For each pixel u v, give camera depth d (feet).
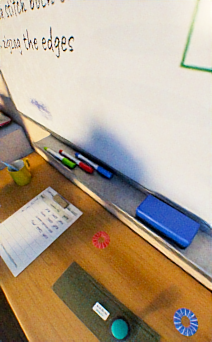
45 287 1.532
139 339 1.208
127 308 1.372
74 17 0.825
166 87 0.707
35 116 2.034
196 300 1.360
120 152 1.210
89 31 0.814
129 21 0.651
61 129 1.703
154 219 1.002
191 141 0.764
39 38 1.130
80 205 2.181
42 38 1.107
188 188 0.933
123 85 0.864
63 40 0.979
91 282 1.541
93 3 0.709
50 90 1.428
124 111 0.963
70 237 1.881
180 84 0.658
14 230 1.972
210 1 0.448
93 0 0.701
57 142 1.828
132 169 1.219
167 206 1.055
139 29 0.643
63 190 2.381
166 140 0.865
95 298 1.444
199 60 0.561
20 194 2.386
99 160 1.477
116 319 1.304
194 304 1.342
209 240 0.969
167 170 0.977
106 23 0.726
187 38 0.548
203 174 0.812
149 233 1.028
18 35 1.299
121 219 1.984
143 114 0.879
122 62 0.789
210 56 0.531
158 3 0.544
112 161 1.352
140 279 1.526
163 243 0.970
